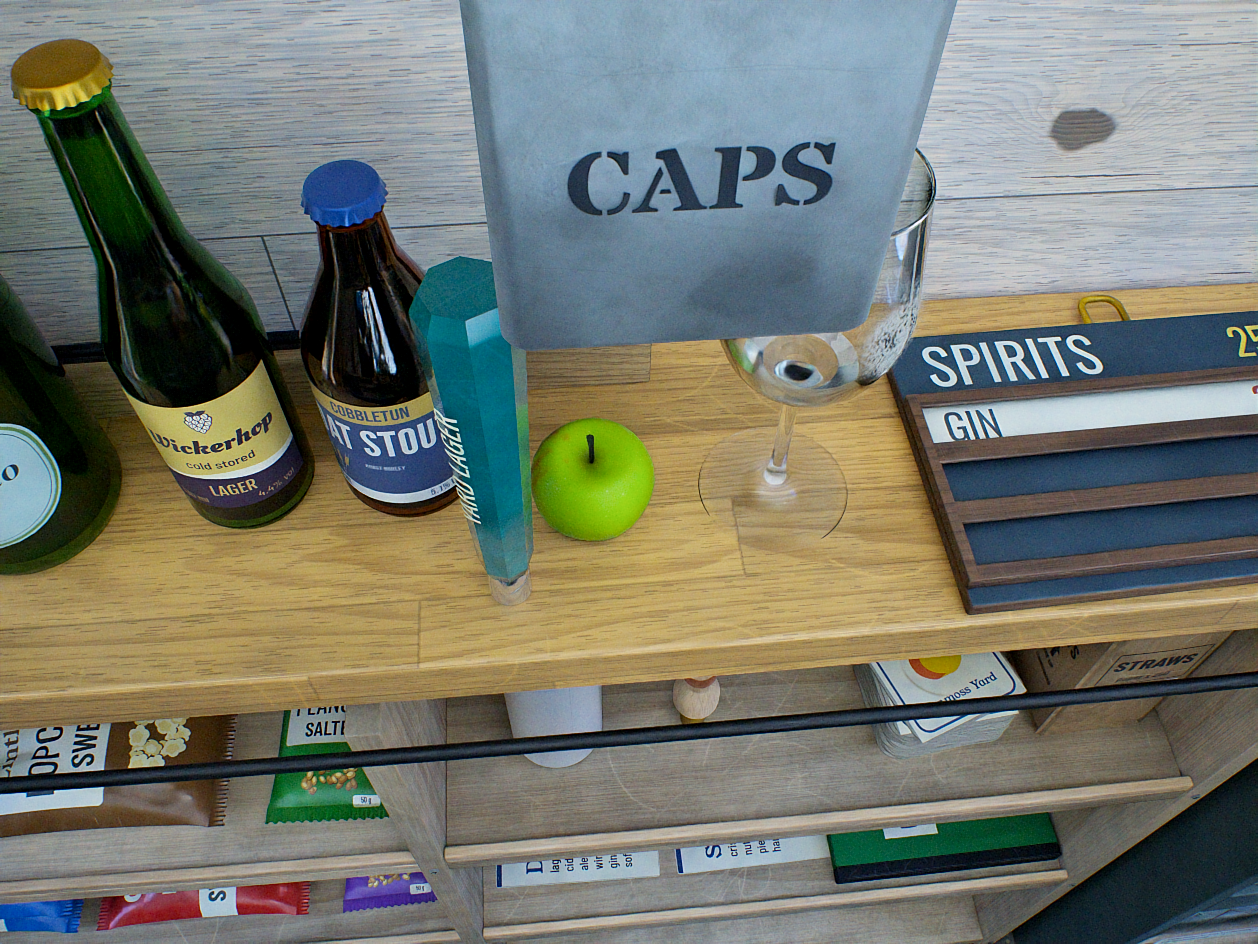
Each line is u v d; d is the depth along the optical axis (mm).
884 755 770
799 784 757
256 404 436
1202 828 823
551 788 753
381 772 564
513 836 733
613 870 965
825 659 487
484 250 530
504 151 158
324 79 443
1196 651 680
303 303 548
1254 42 469
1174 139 512
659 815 743
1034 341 558
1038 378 543
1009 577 467
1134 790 745
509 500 399
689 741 775
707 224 174
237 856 722
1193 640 664
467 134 473
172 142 460
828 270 186
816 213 175
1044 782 760
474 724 780
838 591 480
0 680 449
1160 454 516
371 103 455
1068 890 995
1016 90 480
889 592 480
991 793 755
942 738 754
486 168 163
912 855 960
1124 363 550
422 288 323
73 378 504
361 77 444
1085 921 1032
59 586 475
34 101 318
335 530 495
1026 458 514
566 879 960
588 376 540
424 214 508
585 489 459
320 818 727
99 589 475
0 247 498
